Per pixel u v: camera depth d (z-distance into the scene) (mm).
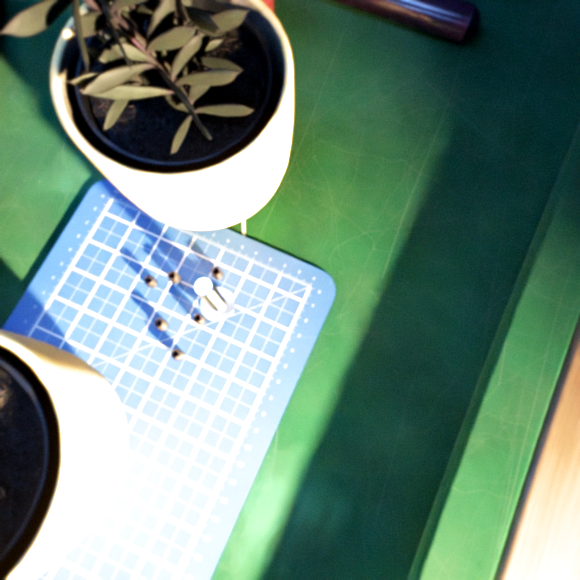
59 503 223
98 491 266
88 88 227
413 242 388
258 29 312
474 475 308
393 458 348
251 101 289
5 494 236
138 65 234
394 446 350
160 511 338
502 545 299
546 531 300
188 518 337
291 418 356
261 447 348
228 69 234
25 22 188
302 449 350
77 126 289
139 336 368
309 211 396
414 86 423
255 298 375
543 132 411
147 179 266
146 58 233
